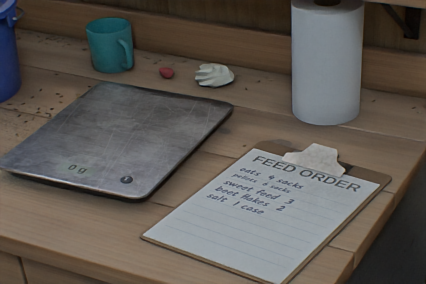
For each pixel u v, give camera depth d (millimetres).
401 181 1384
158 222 1318
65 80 1725
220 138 1517
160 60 1776
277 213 1320
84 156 1436
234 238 1274
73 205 1371
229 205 1343
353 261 1248
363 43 1610
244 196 1360
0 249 1337
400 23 1466
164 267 1235
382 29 1576
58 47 1853
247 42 1695
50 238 1303
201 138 1467
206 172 1432
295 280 1200
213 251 1251
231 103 1619
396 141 1483
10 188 1418
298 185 1379
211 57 1755
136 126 1509
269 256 1236
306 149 1440
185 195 1380
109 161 1420
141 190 1347
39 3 1870
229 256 1240
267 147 1479
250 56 1712
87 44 1859
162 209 1351
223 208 1337
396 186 1374
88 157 1433
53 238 1303
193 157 1471
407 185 1414
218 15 1713
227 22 1714
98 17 1822
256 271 1211
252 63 1720
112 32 1765
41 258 1304
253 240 1268
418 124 1526
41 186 1419
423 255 1783
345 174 1401
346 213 1312
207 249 1256
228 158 1464
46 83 1718
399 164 1425
